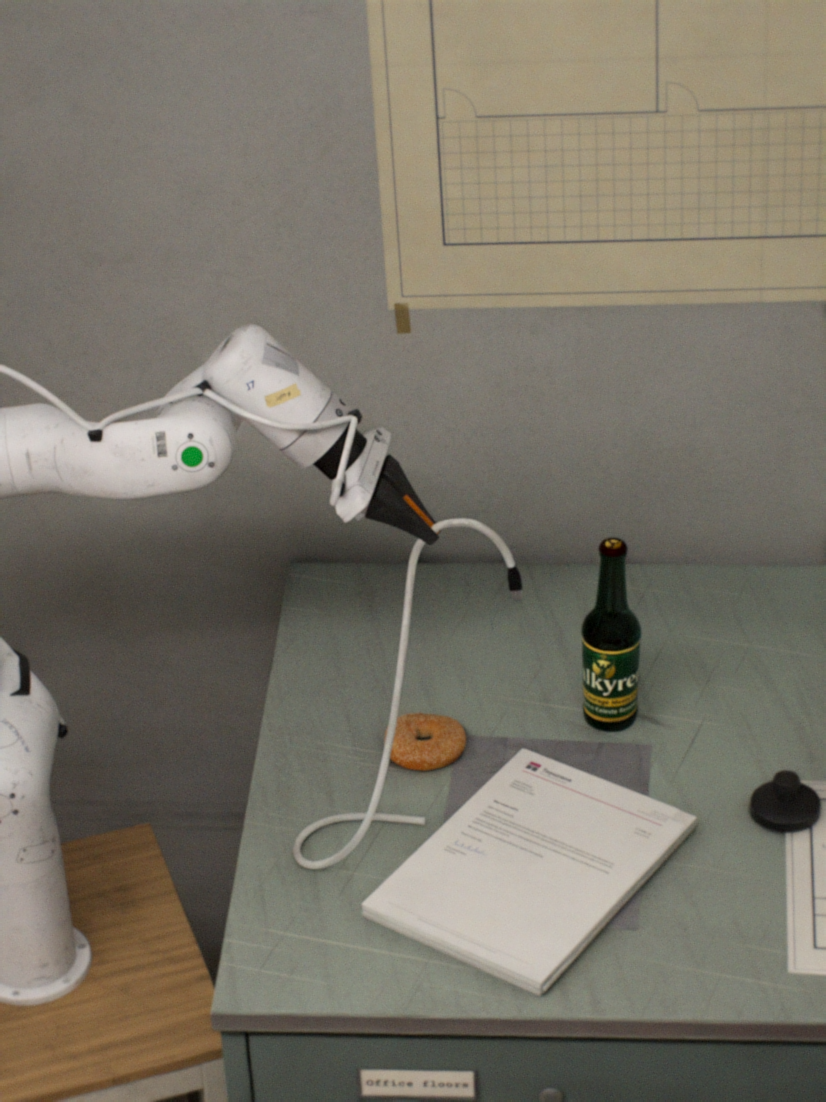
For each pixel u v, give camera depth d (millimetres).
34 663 3181
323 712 2792
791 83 2679
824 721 2745
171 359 2922
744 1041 2403
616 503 2994
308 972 2445
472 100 2715
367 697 2812
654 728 2746
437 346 2891
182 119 2753
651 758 2702
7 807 2528
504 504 3005
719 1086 2437
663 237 2790
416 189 2779
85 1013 2656
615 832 2576
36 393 2959
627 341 2872
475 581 2996
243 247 2835
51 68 2729
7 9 2695
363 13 2672
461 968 2442
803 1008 2379
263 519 3038
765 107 2696
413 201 2788
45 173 2800
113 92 2740
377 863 2576
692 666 2838
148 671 3177
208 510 3036
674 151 2731
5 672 2605
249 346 2323
